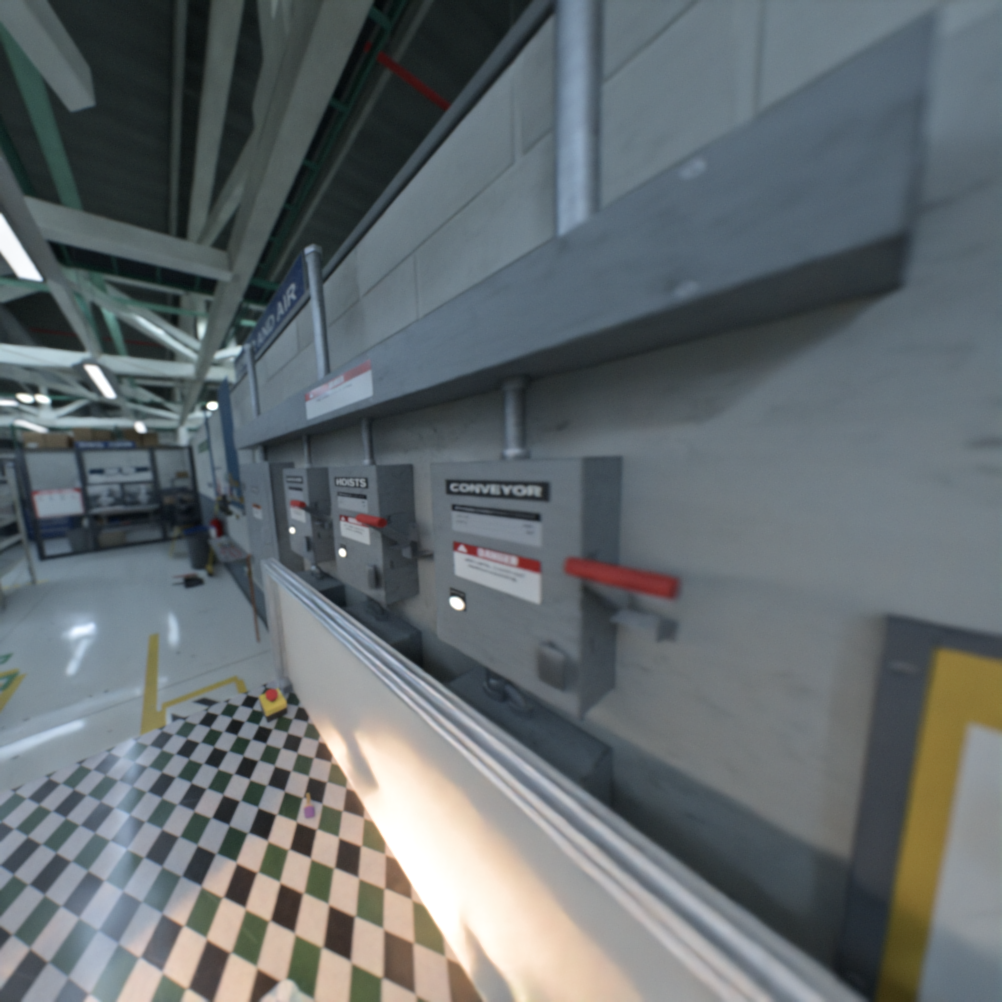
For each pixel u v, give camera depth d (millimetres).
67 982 434
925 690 231
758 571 305
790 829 309
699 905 196
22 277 1432
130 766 751
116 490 7285
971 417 216
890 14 229
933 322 223
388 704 505
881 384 242
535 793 265
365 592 760
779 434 284
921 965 249
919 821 241
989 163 202
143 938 472
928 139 216
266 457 1523
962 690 221
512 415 438
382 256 724
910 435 235
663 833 398
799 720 296
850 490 258
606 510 371
